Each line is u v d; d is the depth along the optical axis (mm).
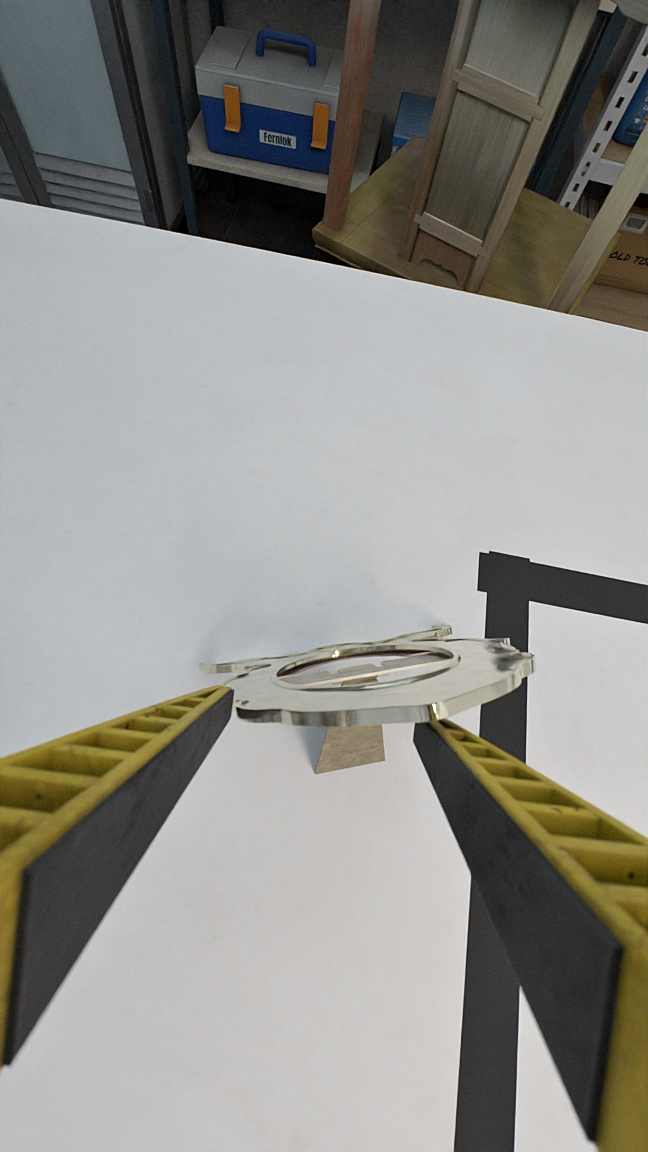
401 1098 201
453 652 169
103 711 246
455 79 625
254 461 307
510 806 70
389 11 1174
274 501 298
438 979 218
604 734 265
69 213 374
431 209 770
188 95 1357
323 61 1105
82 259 357
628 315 1412
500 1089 205
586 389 355
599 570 301
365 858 233
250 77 1057
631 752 262
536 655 278
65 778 61
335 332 353
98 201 1325
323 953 218
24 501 284
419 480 313
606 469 330
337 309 361
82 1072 195
